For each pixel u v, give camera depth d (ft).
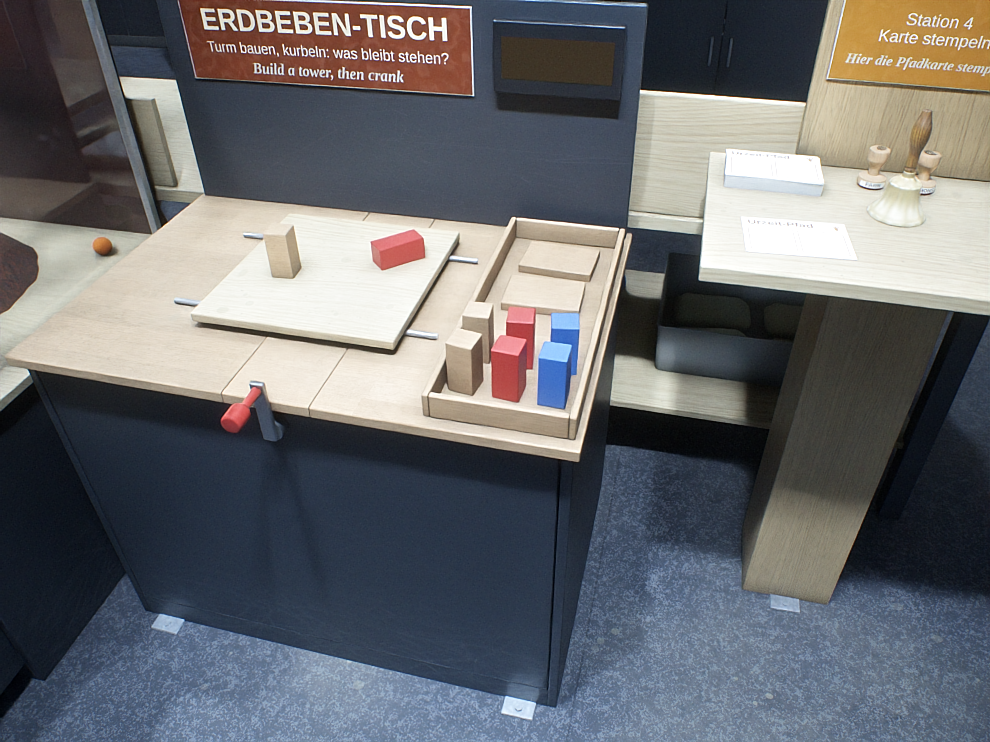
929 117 3.449
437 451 3.672
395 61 4.497
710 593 5.479
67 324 4.191
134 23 16.520
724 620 5.303
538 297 4.236
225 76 4.822
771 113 4.359
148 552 4.916
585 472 4.301
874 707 4.780
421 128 4.727
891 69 3.843
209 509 4.444
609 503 6.166
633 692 4.899
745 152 4.208
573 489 3.684
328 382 3.761
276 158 5.109
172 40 4.776
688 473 6.412
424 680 4.986
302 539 4.390
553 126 4.514
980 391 7.183
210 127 5.089
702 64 12.459
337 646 5.029
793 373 4.692
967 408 6.996
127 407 4.065
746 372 6.123
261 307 4.114
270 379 3.786
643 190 4.829
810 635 5.196
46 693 4.922
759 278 3.371
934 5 3.627
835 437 4.501
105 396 4.056
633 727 4.717
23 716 4.797
